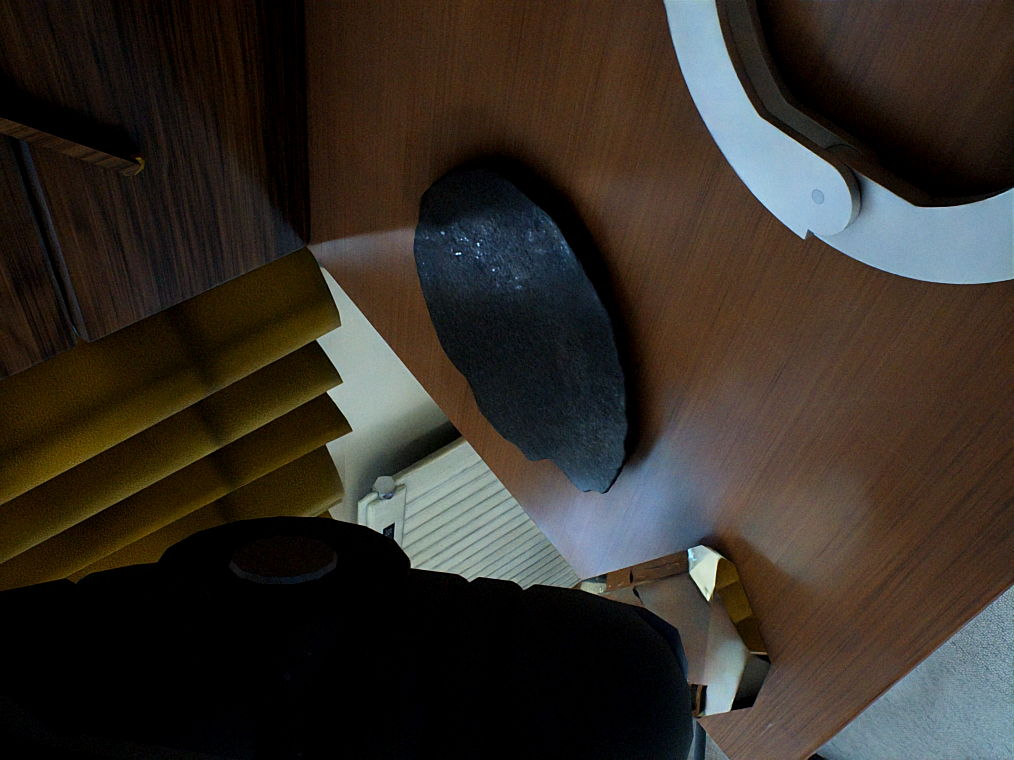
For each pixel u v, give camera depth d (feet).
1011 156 0.479
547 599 0.274
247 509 2.034
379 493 3.316
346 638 0.261
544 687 0.251
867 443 0.640
